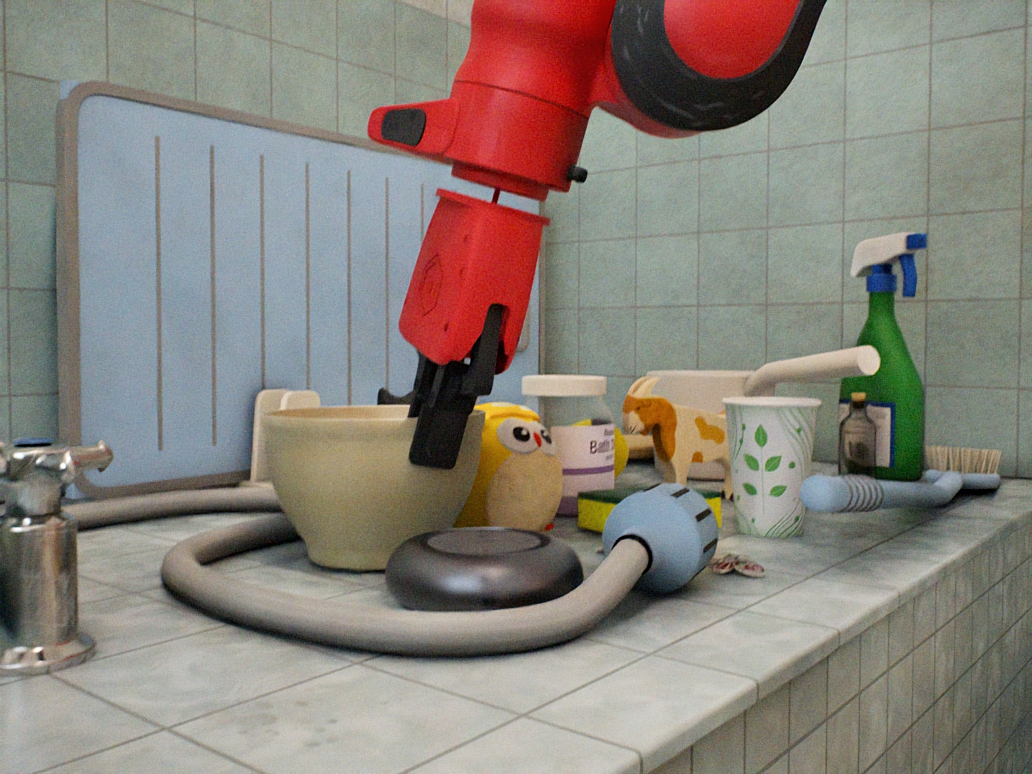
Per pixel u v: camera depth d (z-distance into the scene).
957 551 0.735
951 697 0.742
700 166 1.380
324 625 0.497
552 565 0.551
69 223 0.892
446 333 0.580
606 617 0.558
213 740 0.386
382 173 1.196
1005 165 1.131
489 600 0.534
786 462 0.777
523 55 0.565
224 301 1.025
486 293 0.577
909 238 1.079
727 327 1.360
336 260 1.143
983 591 0.812
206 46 1.103
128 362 0.942
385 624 0.485
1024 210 1.120
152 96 0.954
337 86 1.254
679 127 0.513
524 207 1.416
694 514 0.604
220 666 0.473
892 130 1.211
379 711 0.416
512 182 0.586
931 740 0.703
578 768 0.361
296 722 0.404
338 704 0.424
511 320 0.588
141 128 0.947
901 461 1.085
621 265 1.467
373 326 1.191
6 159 0.936
